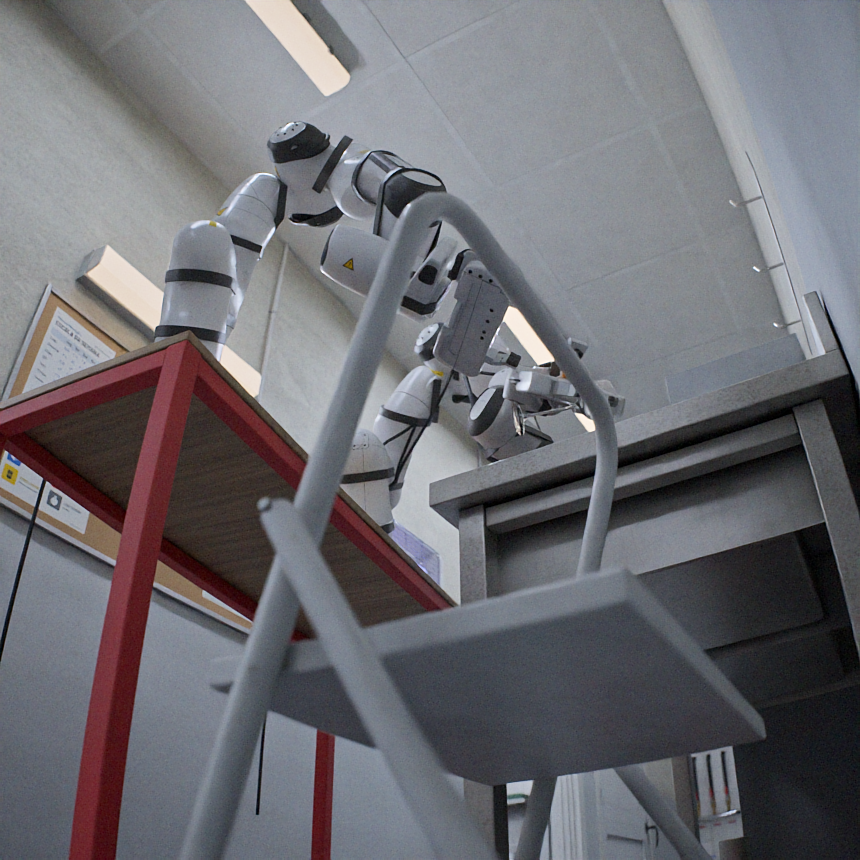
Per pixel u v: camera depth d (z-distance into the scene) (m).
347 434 0.477
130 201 2.235
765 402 0.919
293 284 2.933
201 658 1.959
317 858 1.485
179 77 2.342
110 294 2.002
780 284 2.271
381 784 2.437
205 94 2.400
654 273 3.088
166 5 2.127
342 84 2.301
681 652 0.405
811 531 1.194
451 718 0.495
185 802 1.735
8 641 1.475
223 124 2.504
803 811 1.589
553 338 0.725
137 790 1.627
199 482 1.167
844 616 1.191
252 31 2.226
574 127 2.541
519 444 1.477
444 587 3.244
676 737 0.563
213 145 2.571
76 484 1.136
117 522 1.210
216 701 1.951
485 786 0.878
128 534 0.764
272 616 0.422
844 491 0.836
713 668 0.467
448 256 1.058
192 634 1.960
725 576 1.027
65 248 1.949
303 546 0.406
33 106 1.948
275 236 2.915
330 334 3.065
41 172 1.928
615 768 0.676
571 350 0.748
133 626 0.710
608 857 3.883
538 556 1.076
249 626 2.147
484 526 1.080
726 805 5.035
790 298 1.918
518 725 0.512
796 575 1.035
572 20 2.217
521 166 2.676
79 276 1.946
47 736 1.475
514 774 0.653
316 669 0.415
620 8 2.176
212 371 0.948
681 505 1.003
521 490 1.074
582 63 2.340
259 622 0.422
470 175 2.708
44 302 1.820
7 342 1.701
